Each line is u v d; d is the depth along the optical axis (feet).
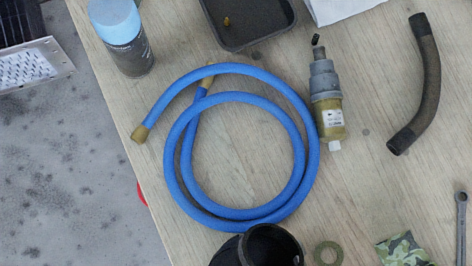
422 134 2.673
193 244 2.564
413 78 2.728
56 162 4.961
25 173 4.940
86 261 4.794
